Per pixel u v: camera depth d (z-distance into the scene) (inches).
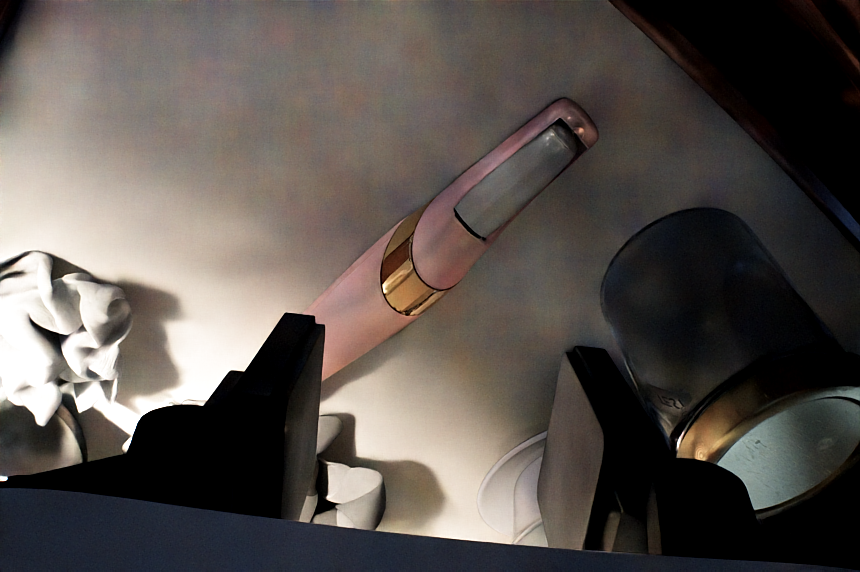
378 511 13.47
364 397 14.22
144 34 9.18
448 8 9.65
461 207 10.88
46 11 8.71
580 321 13.80
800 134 24.54
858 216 12.07
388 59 10.00
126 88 9.62
